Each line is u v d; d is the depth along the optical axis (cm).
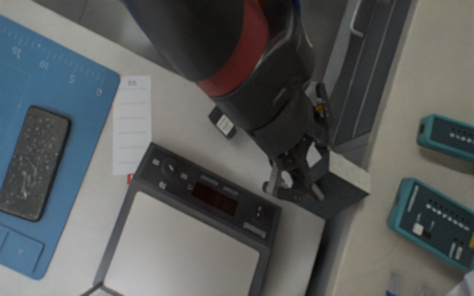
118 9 143.9
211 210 52.8
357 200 45.8
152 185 52.9
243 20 25.6
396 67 49.7
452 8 50.0
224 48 25.6
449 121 45.6
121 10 143.8
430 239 44.2
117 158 57.7
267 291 55.7
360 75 74.8
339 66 131.6
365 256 46.6
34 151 56.7
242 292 50.8
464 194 47.4
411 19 50.4
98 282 50.9
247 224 52.9
